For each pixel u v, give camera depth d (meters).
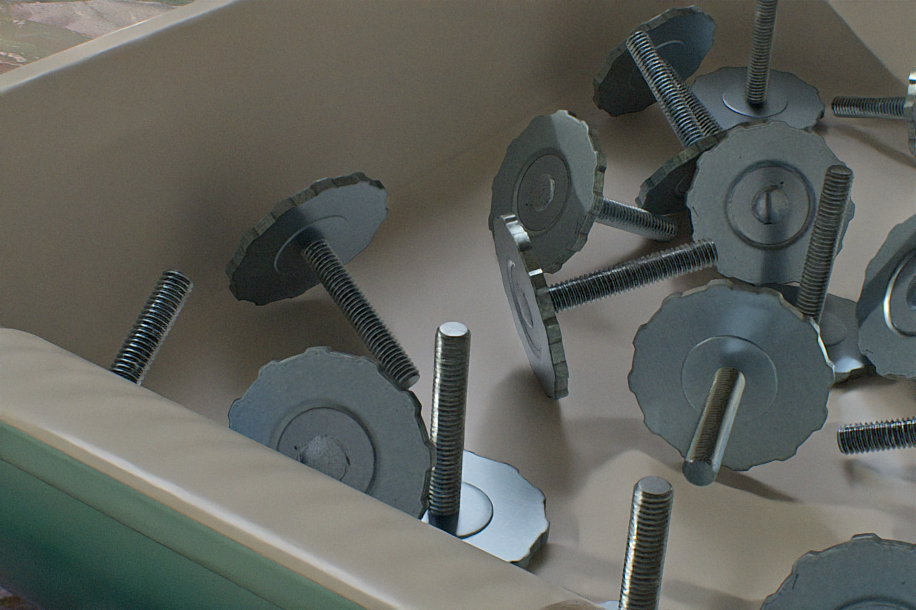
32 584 0.274
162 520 0.185
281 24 0.370
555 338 0.321
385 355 0.341
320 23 0.380
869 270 0.366
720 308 0.314
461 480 0.302
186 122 0.349
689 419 0.324
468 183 0.426
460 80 0.428
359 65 0.393
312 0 0.378
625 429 0.337
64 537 0.260
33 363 0.209
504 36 0.441
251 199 0.371
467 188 0.424
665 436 0.327
